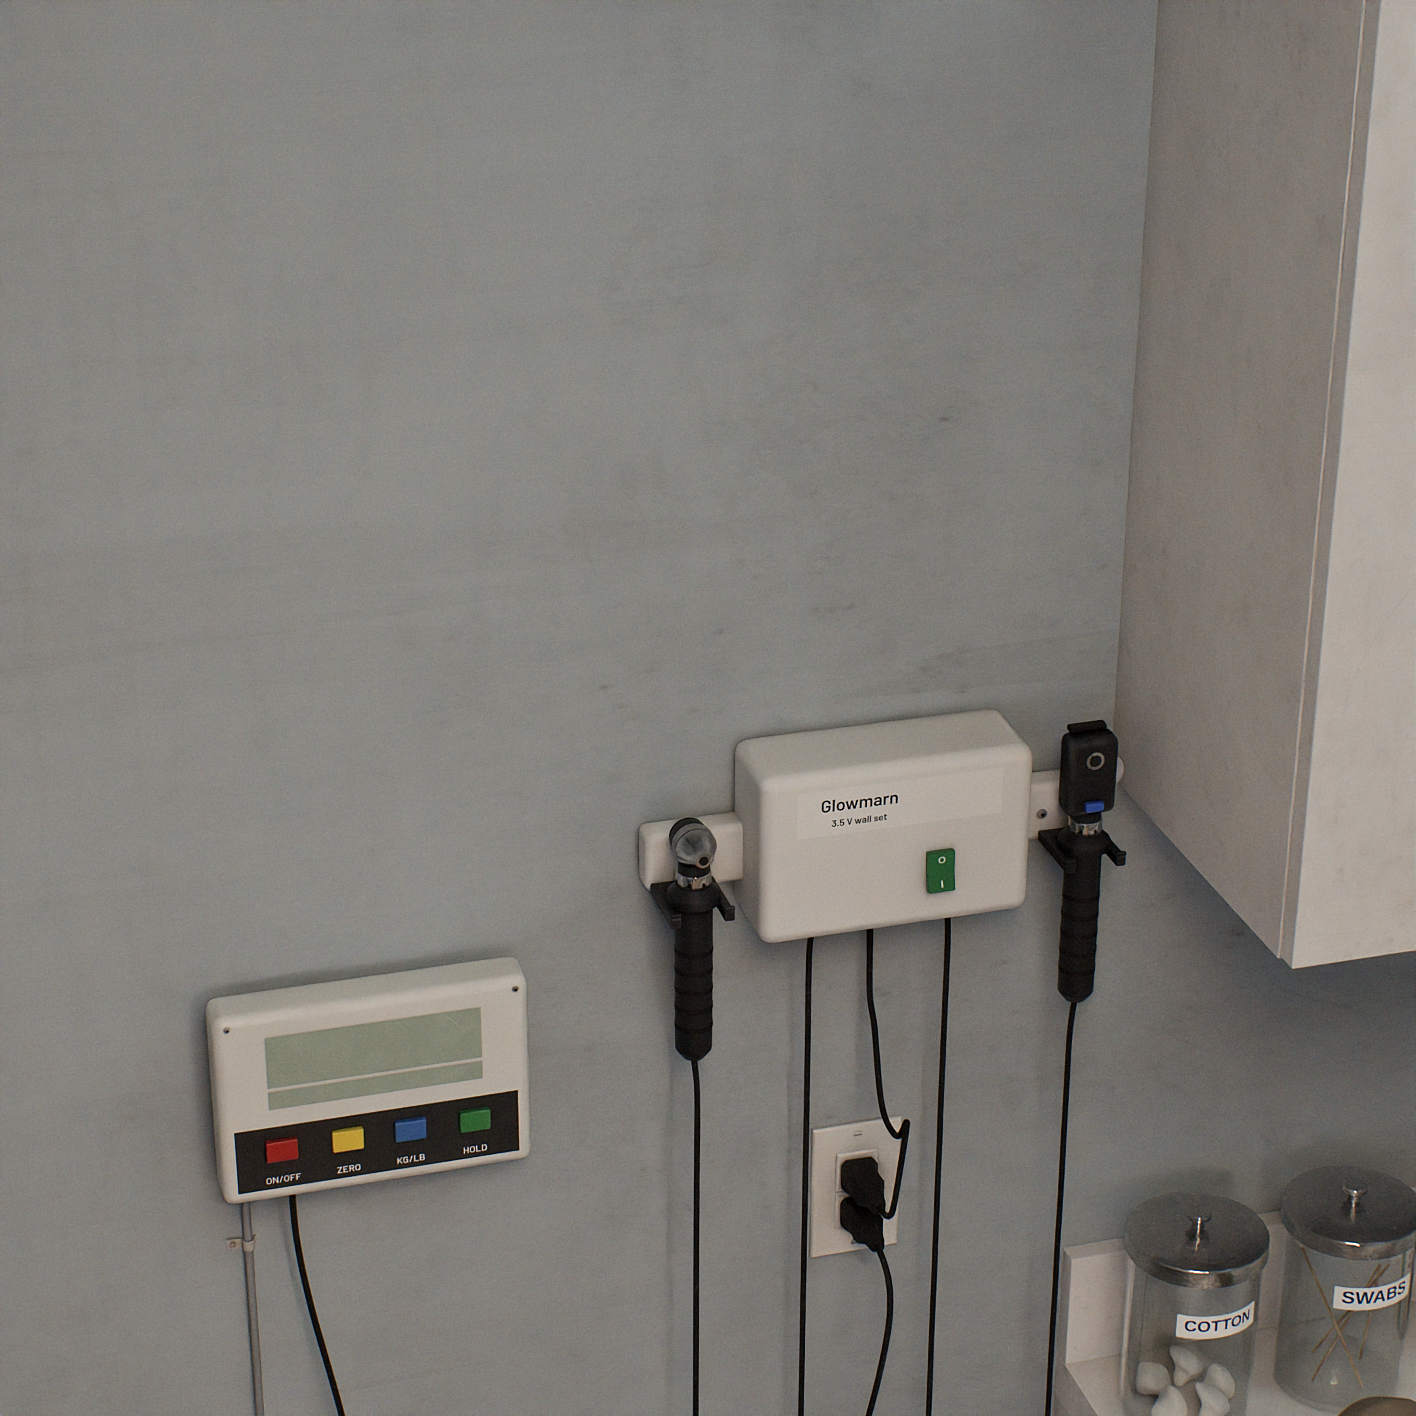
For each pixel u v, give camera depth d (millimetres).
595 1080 2341
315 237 2023
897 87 2093
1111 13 2115
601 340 2106
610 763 2237
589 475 2143
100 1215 2269
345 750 2175
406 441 2096
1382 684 2027
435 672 2170
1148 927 2427
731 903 2313
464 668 2175
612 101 2042
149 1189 2272
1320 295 1944
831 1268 2474
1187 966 2453
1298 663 2033
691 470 2163
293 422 2069
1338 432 1946
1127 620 2294
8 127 1940
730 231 2101
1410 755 2056
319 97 1987
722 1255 2439
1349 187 1896
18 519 2043
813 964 2354
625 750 2237
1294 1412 2504
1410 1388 2532
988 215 2149
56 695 2099
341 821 2196
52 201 1966
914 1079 2423
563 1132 2352
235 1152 2220
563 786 2234
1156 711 2263
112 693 2110
